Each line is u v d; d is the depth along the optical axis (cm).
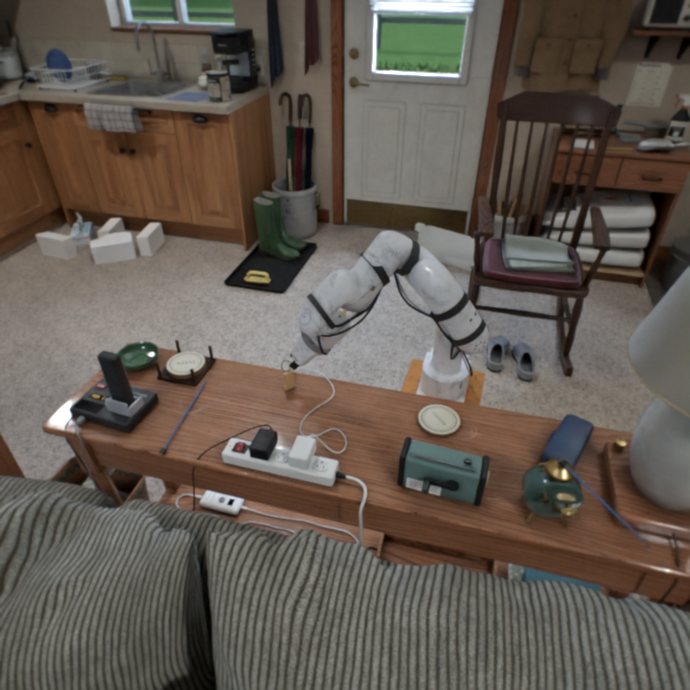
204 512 166.0
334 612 74.2
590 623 73.6
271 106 349.5
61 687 79.5
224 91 298.9
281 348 263.7
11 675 79.8
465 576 81.4
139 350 141.8
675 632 71.3
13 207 336.7
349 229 379.0
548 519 100.7
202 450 114.6
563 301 262.1
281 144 363.0
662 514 98.1
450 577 80.8
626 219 290.5
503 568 150.9
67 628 80.5
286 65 331.8
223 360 140.2
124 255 338.0
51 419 122.3
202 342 267.8
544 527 99.2
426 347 264.6
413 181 353.8
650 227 309.5
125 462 126.5
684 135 296.5
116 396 117.6
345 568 79.1
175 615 82.8
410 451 102.9
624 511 98.6
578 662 71.2
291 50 325.8
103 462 129.3
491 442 116.6
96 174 347.0
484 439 117.3
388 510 103.5
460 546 110.3
